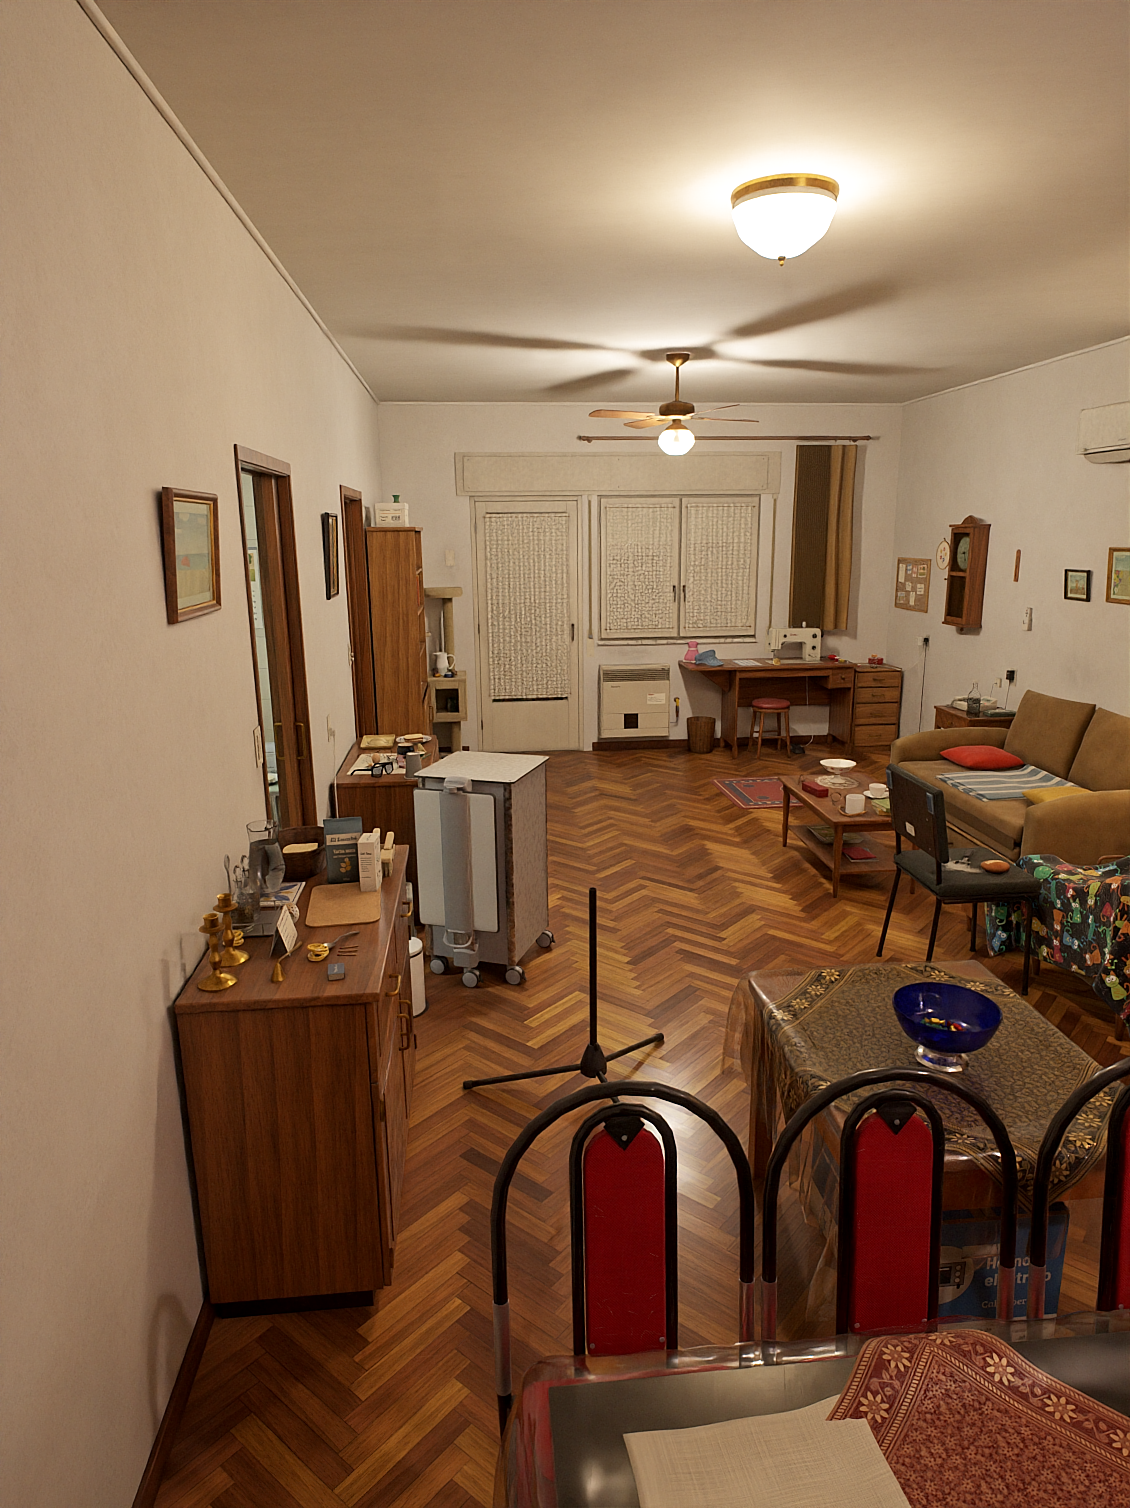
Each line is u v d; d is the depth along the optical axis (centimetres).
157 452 212.4
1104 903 342.7
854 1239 158.5
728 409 759.9
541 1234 255.0
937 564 722.1
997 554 641.2
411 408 735.8
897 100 224.0
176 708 219.7
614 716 793.5
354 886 269.8
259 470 323.9
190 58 200.8
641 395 712.6
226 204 282.5
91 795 170.0
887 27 191.2
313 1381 211.5
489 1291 236.0
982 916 424.9
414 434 740.5
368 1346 220.5
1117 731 488.8
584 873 522.7
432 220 307.0
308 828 296.7
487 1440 197.4
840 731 799.3
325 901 259.1
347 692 510.3
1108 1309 164.0
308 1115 214.9
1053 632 582.1
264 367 328.0
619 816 626.0
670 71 208.7
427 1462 192.8
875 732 793.9
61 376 163.4
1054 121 236.5
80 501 169.5
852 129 240.1
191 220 245.3
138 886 191.7
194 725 233.2
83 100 177.0
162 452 215.8
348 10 183.0
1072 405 556.4
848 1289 160.2
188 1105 211.4
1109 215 308.8
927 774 553.1
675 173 268.5
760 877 514.0
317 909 253.6
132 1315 180.9
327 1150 217.4
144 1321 187.0
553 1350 218.9
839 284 393.0
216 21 186.4
